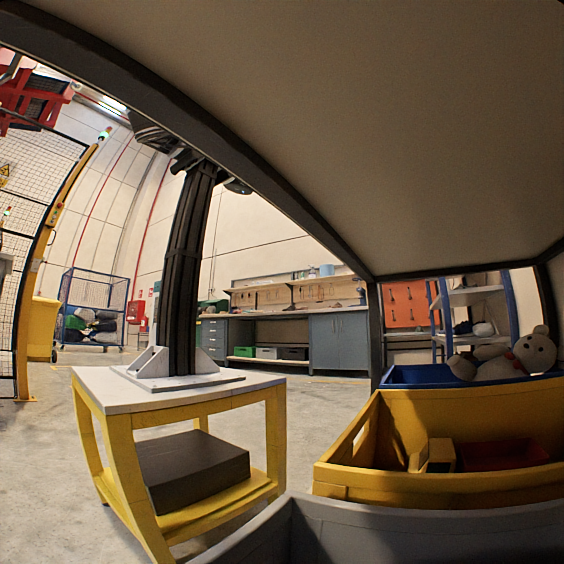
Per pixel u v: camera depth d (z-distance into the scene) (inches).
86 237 218.59
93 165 217.99
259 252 161.79
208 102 6.23
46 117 50.57
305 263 141.91
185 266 18.64
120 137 245.17
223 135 7.28
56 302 82.55
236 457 15.62
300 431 37.62
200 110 6.22
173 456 14.40
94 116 201.40
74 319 128.33
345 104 6.38
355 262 23.02
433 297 98.11
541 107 3.62
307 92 5.91
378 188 12.11
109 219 244.33
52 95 40.55
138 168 278.16
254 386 16.18
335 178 11.44
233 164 8.86
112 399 9.34
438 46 2.91
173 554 6.58
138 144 273.58
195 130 6.64
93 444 13.43
